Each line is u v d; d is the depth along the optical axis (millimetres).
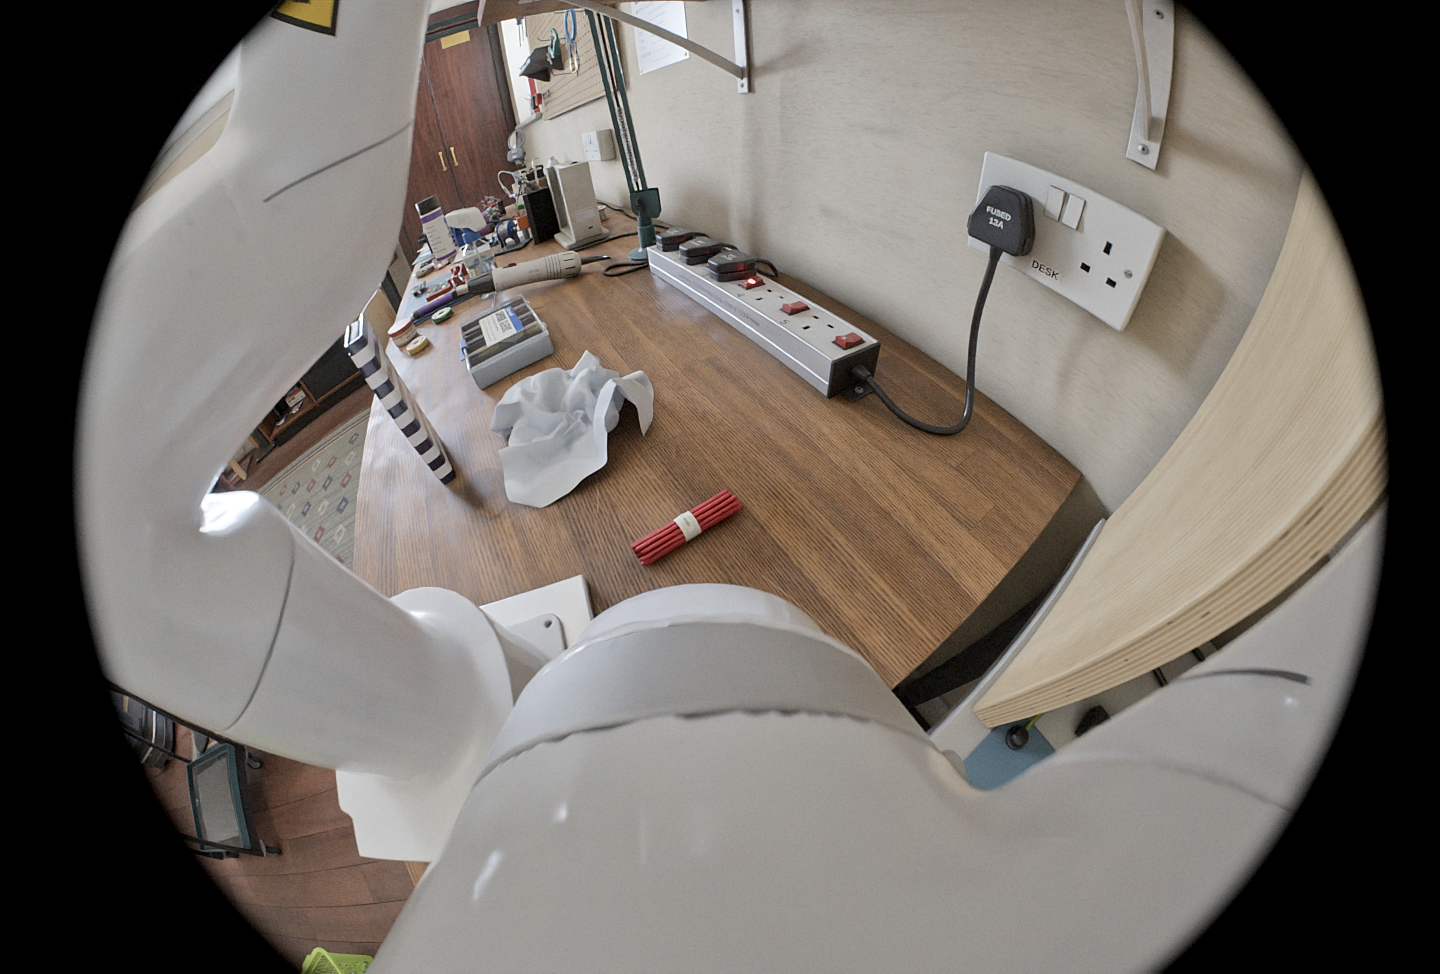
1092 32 80
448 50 1036
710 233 671
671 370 411
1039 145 186
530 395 351
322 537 1182
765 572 265
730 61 350
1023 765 162
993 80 176
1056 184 174
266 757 563
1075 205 171
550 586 253
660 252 539
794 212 472
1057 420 305
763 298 419
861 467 316
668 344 444
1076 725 170
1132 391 223
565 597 248
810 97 331
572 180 614
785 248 529
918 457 319
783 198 473
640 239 622
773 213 507
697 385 392
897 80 242
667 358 426
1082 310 236
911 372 392
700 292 485
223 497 60
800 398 371
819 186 411
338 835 492
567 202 641
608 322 491
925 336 407
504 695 140
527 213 723
